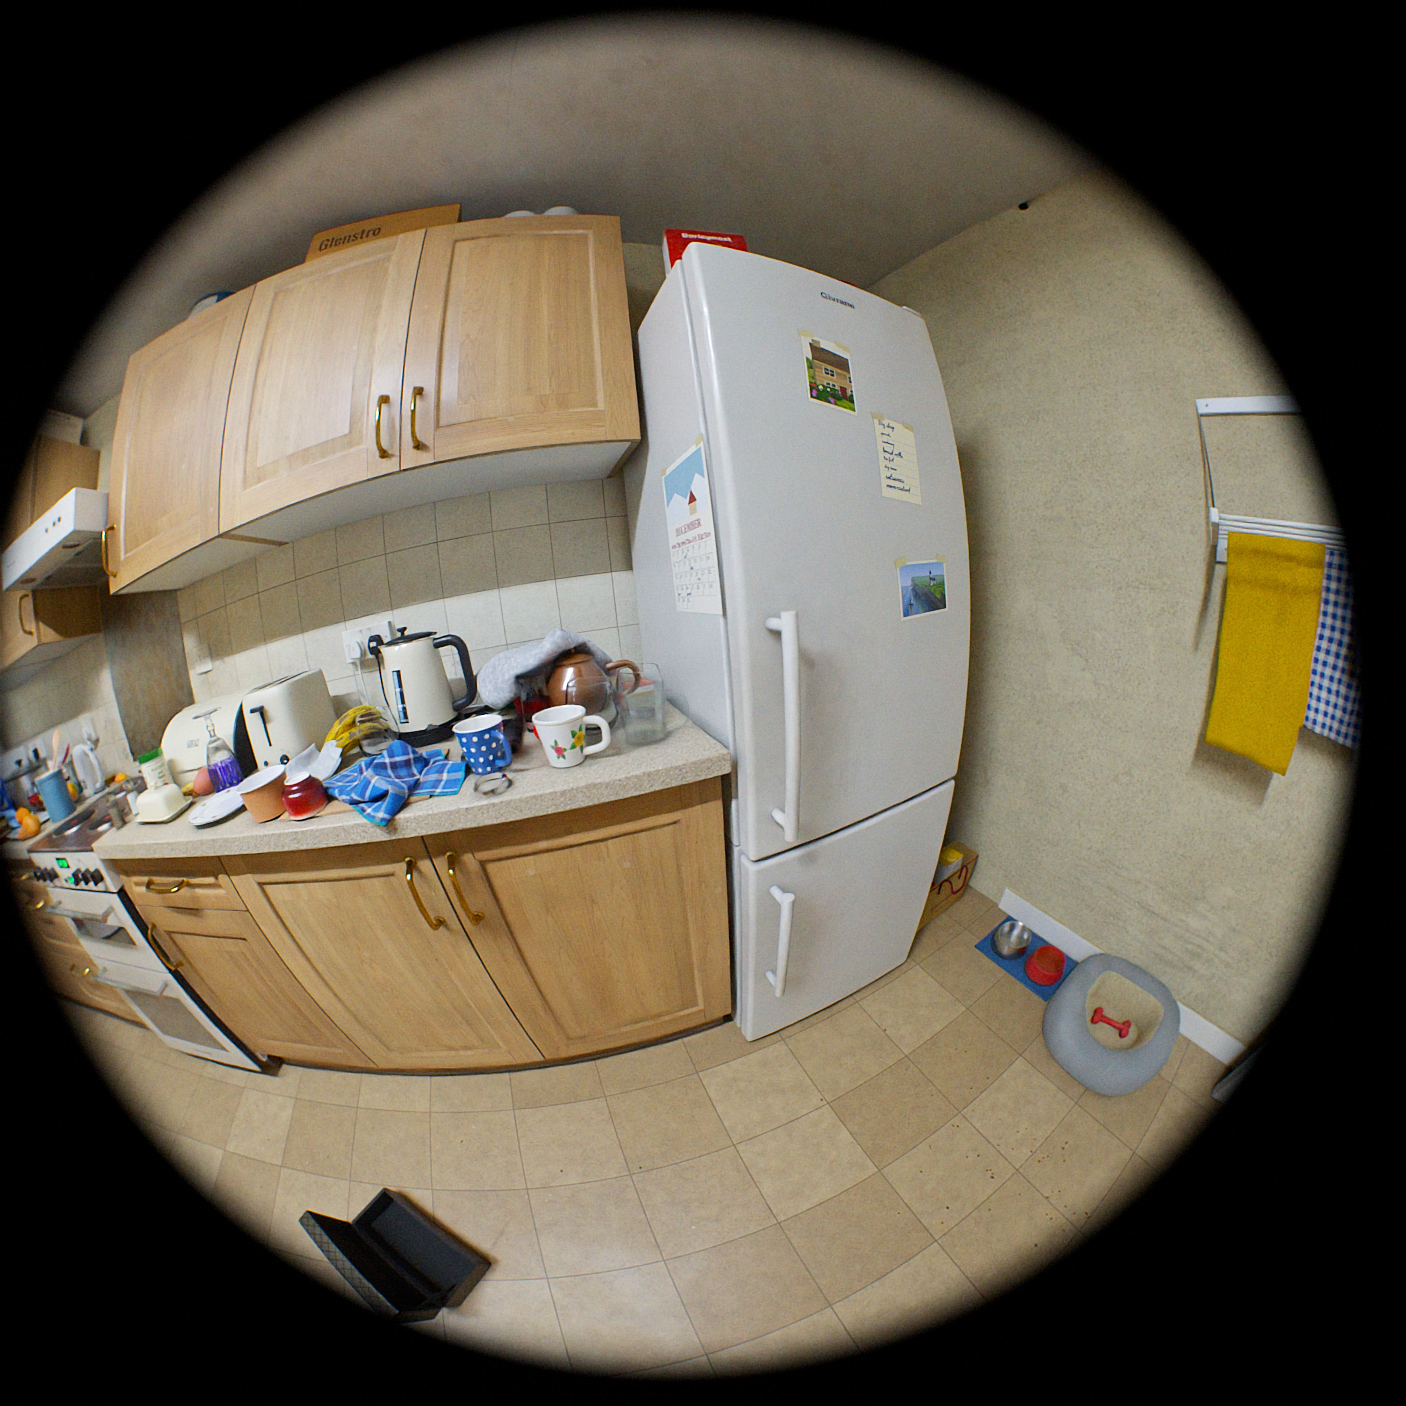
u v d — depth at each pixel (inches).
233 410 16.26
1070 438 25.20
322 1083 21.67
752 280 17.47
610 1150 22.52
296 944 19.49
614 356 27.14
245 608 30.27
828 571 23.43
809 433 21.10
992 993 31.37
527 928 25.19
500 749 24.80
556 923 25.69
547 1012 27.40
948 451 24.78
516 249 21.02
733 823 28.54
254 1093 15.22
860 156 14.06
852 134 11.20
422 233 17.04
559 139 13.15
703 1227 14.03
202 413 14.67
